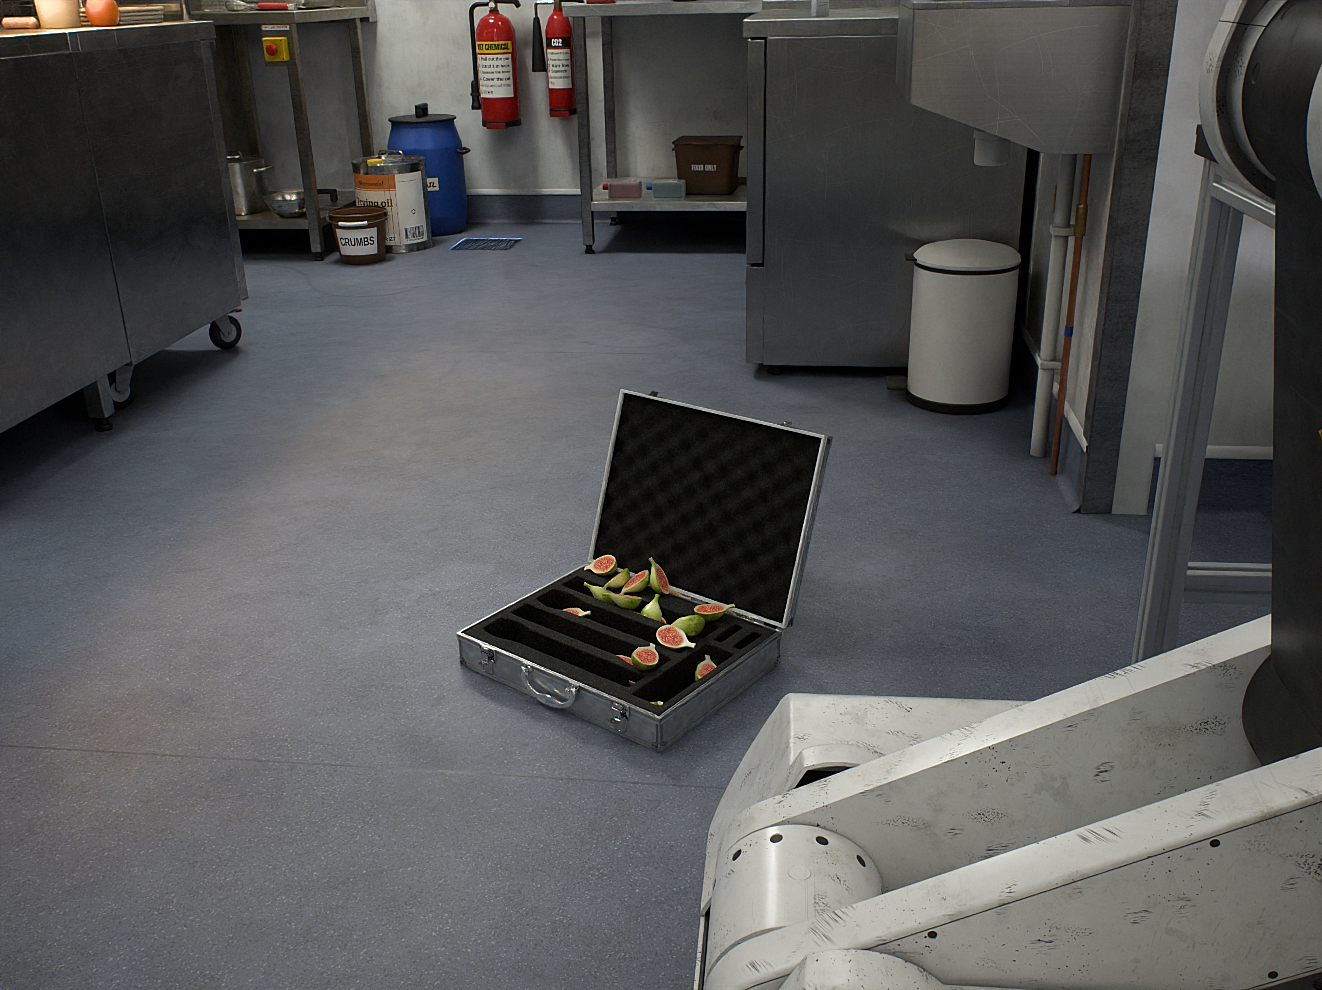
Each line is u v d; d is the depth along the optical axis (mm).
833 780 960
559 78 5049
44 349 2645
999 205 3003
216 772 1664
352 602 2115
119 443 2885
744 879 906
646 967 1319
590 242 4751
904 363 3184
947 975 792
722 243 4906
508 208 5411
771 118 2991
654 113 5180
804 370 3302
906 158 2987
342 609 2092
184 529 2417
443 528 2394
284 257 4838
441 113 5292
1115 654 1899
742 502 1938
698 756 1674
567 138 5266
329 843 1521
